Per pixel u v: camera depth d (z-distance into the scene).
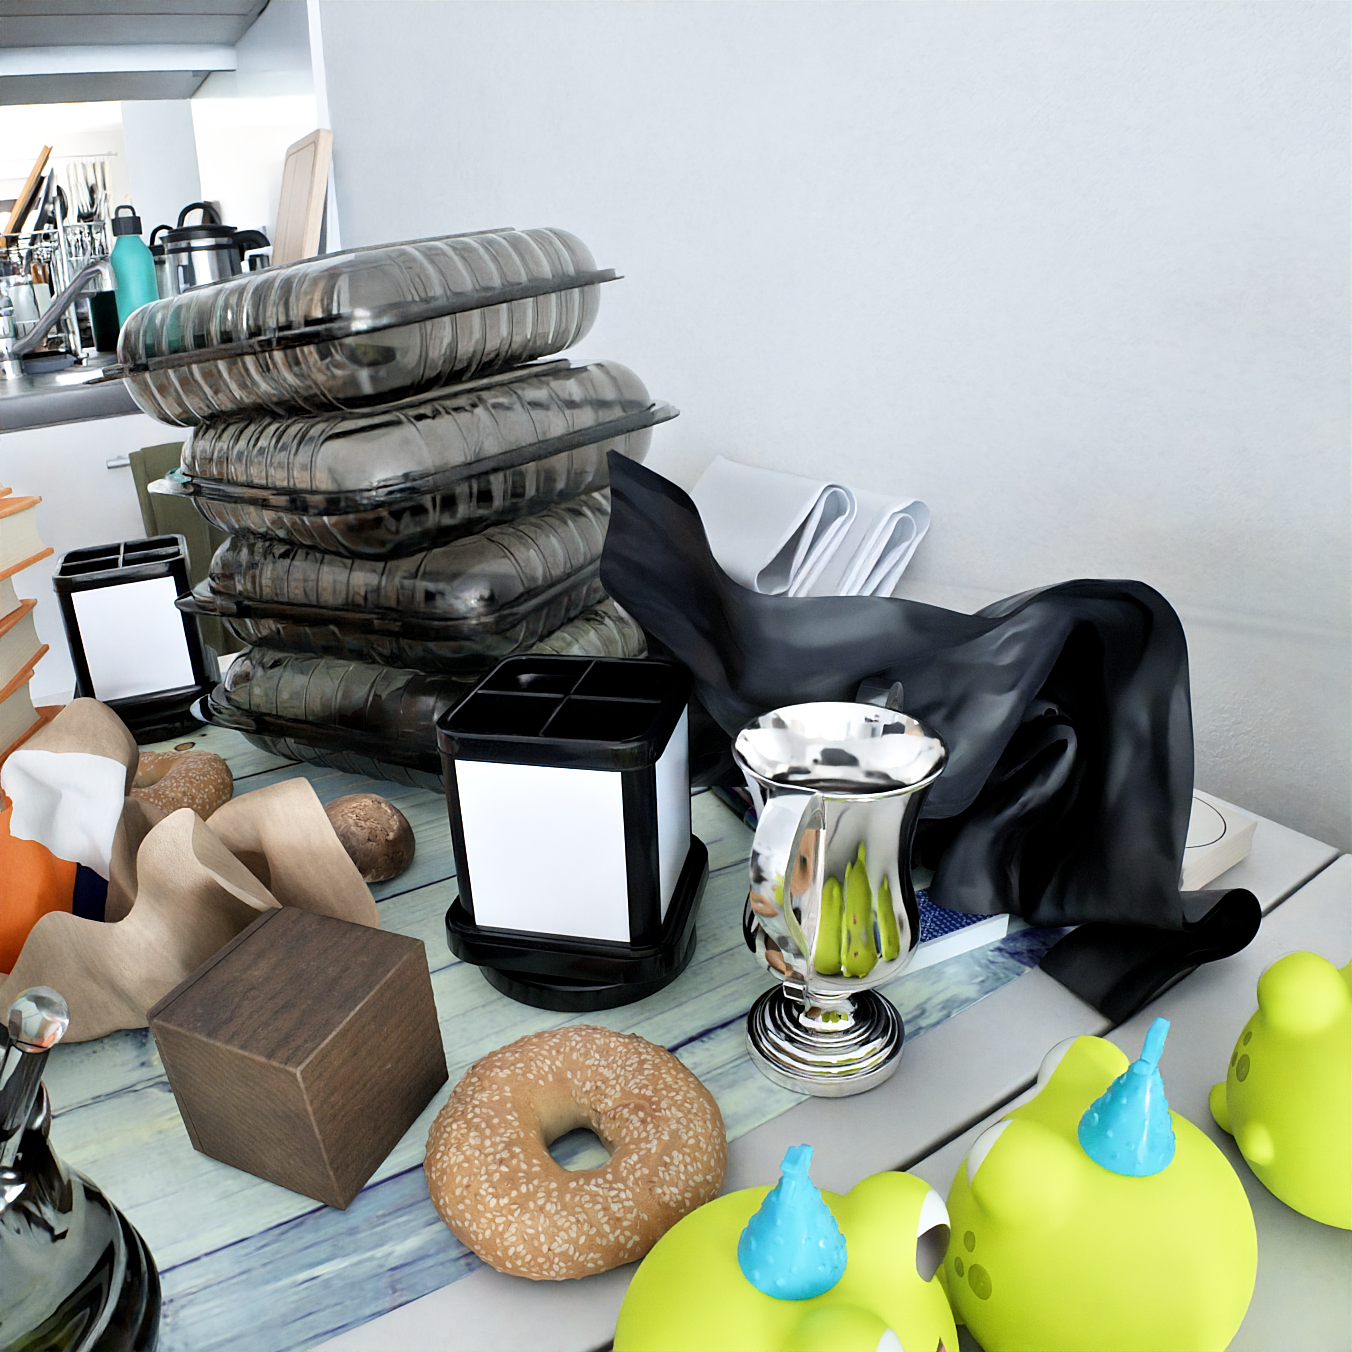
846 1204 0.204
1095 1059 0.231
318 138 1.449
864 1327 0.171
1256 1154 0.252
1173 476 0.514
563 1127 0.303
